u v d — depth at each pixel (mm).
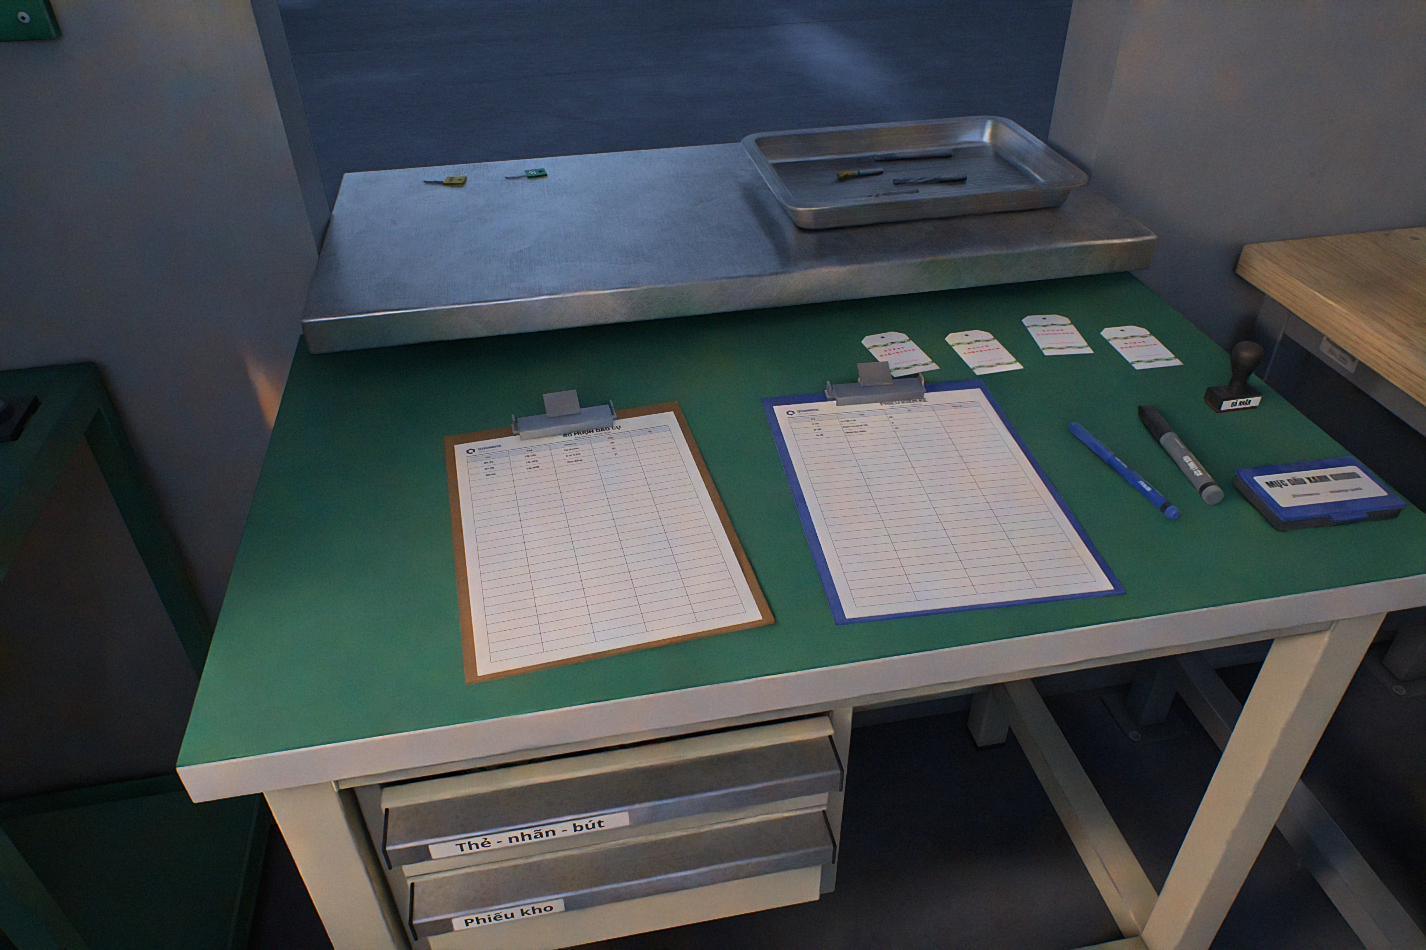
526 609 763
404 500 881
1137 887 1290
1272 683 942
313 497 886
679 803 770
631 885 823
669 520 847
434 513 865
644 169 1280
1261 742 969
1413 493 1665
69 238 1034
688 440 943
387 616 765
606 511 858
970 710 1712
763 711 735
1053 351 1071
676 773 786
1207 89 1174
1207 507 856
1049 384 1019
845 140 1290
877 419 966
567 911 891
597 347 1095
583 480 894
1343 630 862
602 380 1039
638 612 759
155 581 1234
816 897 955
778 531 839
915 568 794
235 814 1455
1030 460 909
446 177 1261
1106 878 1312
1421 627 1748
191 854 1404
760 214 1155
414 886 821
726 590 777
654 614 757
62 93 956
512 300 994
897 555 807
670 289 1018
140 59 952
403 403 1009
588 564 803
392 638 746
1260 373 1327
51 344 1094
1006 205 1137
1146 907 1268
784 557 813
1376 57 1190
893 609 757
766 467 912
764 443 943
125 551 1265
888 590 774
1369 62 1192
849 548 814
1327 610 791
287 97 1042
